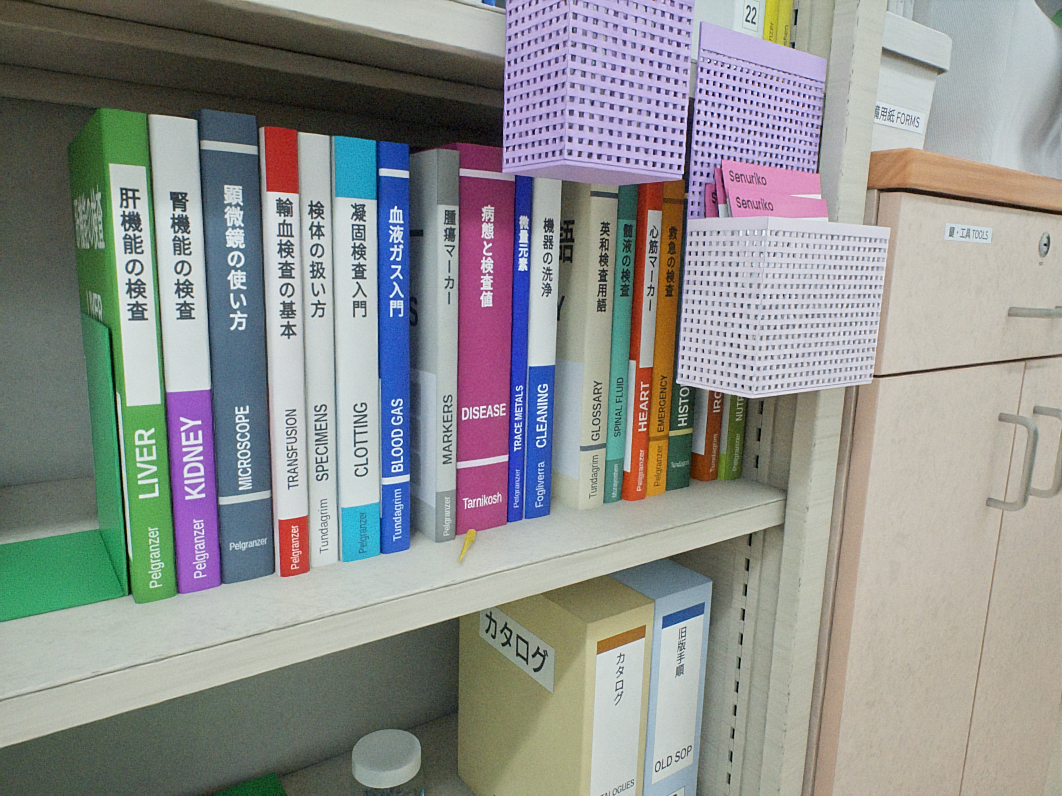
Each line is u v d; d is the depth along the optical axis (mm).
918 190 602
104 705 346
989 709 876
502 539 518
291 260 417
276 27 442
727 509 596
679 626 660
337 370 451
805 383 521
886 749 735
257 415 429
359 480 466
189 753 728
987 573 807
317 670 793
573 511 581
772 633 685
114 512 422
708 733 761
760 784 681
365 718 838
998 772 929
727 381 490
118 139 365
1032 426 733
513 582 477
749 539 697
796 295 486
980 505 767
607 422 590
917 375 648
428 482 509
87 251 456
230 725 747
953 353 679
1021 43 740
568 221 563
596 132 381
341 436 457
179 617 394
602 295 559
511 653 687
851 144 567
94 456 493
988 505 772
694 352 511
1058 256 776
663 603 643
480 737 749
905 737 756
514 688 688
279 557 445
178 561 418
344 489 463
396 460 478
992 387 737
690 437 646
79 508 555
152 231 382
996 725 898
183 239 390
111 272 375
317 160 422
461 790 772
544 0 377
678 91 408
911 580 706
